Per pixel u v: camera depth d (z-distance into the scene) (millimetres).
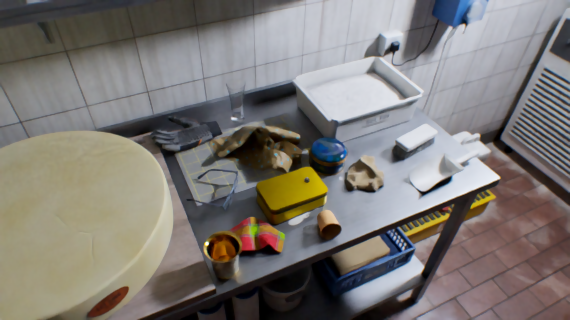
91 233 971
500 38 2058
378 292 1721
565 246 2158
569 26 2047
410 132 1385
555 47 2142
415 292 1873
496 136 2731
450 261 2087
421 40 1819
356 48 1683
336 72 1582
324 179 1304
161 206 1033
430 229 2120
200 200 1232
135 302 969
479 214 2309
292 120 1514
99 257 924
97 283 878
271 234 1115
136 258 927
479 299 1938
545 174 2543
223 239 1031
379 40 1697
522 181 2498
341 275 1753
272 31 1458
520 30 2088
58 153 1169
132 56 1294
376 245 1825
